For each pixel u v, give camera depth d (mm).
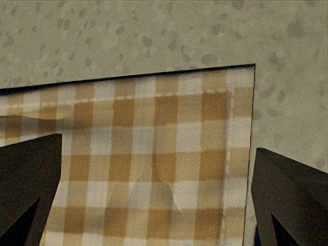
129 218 312
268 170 153
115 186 319
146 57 322
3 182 123
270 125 278
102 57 338
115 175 320
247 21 292
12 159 138
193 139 298
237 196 281
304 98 271
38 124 355
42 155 148
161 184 304
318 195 126
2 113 373
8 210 128
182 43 311
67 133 342
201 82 300
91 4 348
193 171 296
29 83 365
